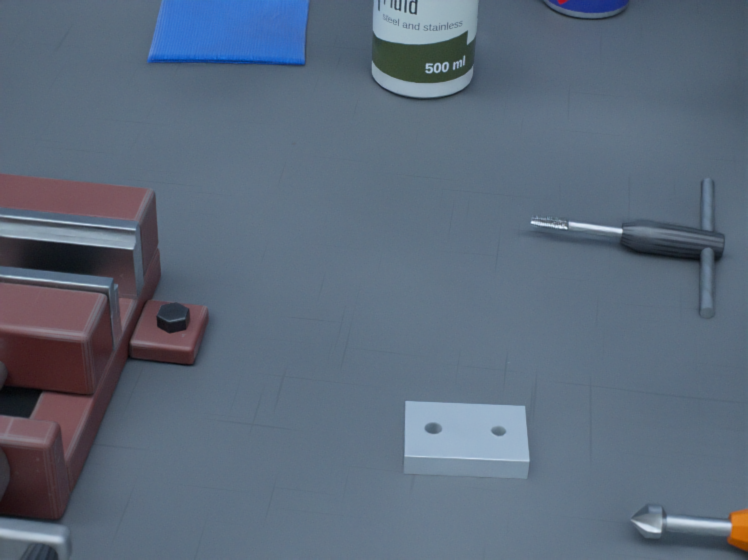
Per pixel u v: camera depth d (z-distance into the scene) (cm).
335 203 91.7
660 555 69.4
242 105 100.7
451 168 95.3
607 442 75.4
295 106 100.8
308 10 111.9
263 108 100.5
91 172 93.6
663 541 70.1
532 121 100.3
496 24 111.3
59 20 109.5
